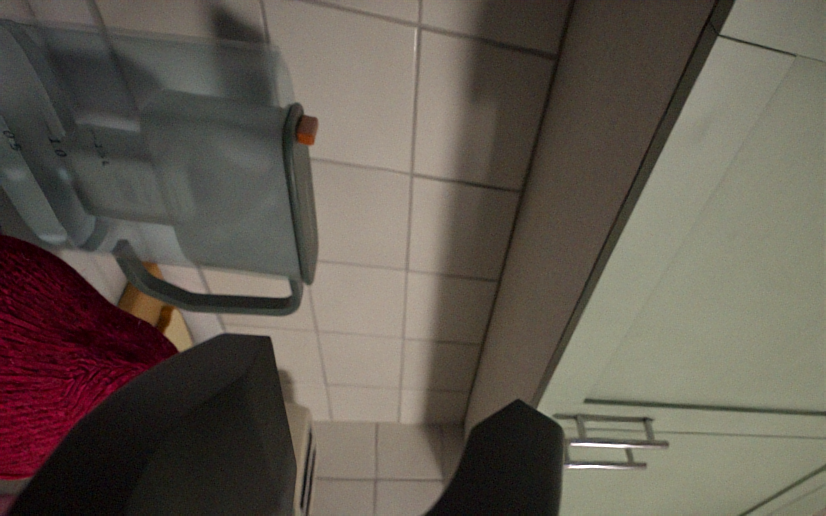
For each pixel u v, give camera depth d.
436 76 0.523
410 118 0.557
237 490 0.124
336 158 0.589
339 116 0.549
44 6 0.434
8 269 0.295
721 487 0.879
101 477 0.082
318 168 0.597
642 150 0.342
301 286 0.562
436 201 0.650
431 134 0.575
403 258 0.725
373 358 0.917
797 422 0.668
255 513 0.137
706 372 0.556
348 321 0.827
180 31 0.471
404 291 0.783
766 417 0.647
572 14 0.484
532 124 0.575
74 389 0.318
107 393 0.329
